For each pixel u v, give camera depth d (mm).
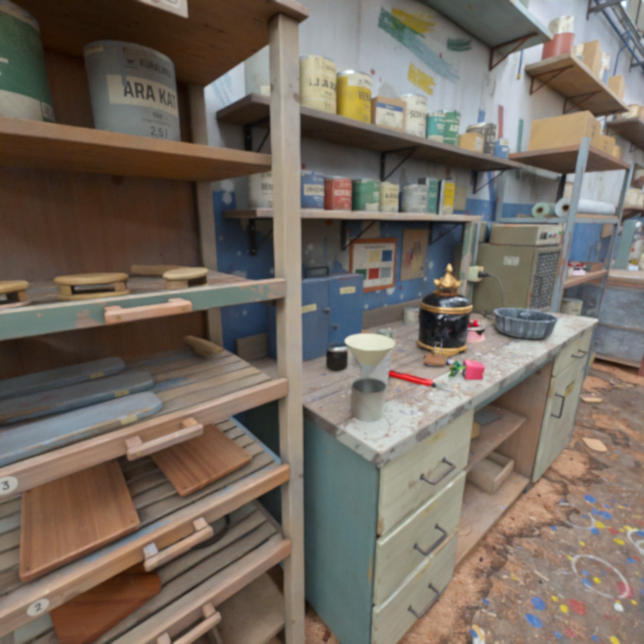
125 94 639
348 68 1422
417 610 1145
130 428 638
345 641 1086
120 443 622
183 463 898
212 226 1118
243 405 774
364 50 1455
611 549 1539
